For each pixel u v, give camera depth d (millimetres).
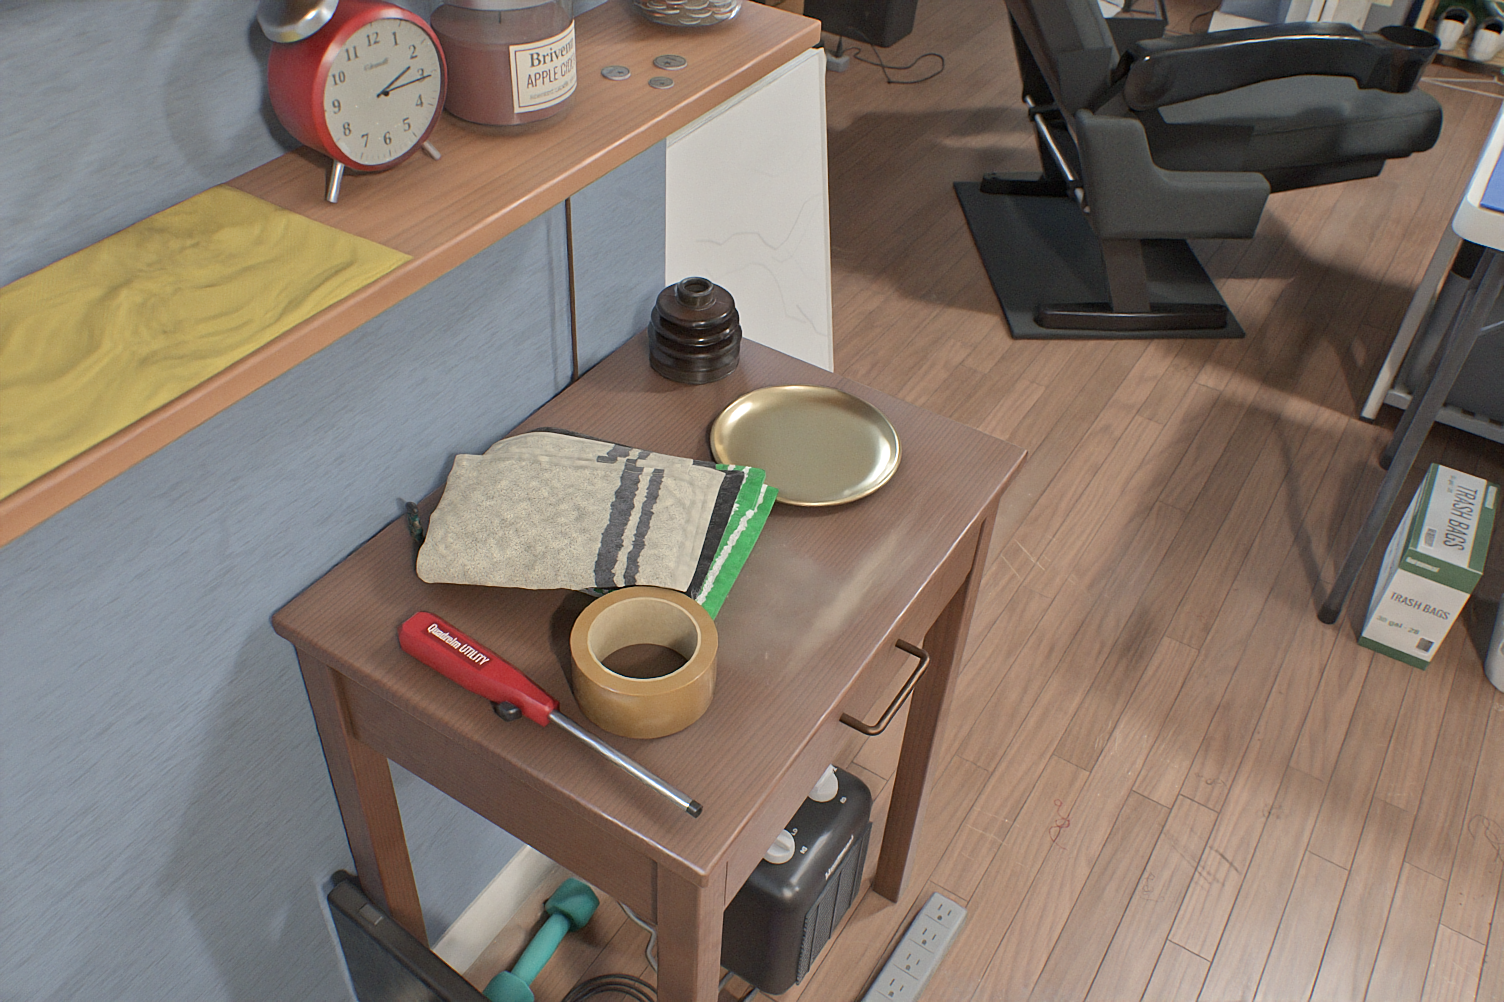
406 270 715
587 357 1243
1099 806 1738
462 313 1050
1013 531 2149
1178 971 1561
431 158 813
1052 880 1648
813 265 1886
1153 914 1618
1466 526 1892
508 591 999
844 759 1777
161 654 908
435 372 1050
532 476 1020
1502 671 1910
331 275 701
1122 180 2358
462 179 794
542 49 811
